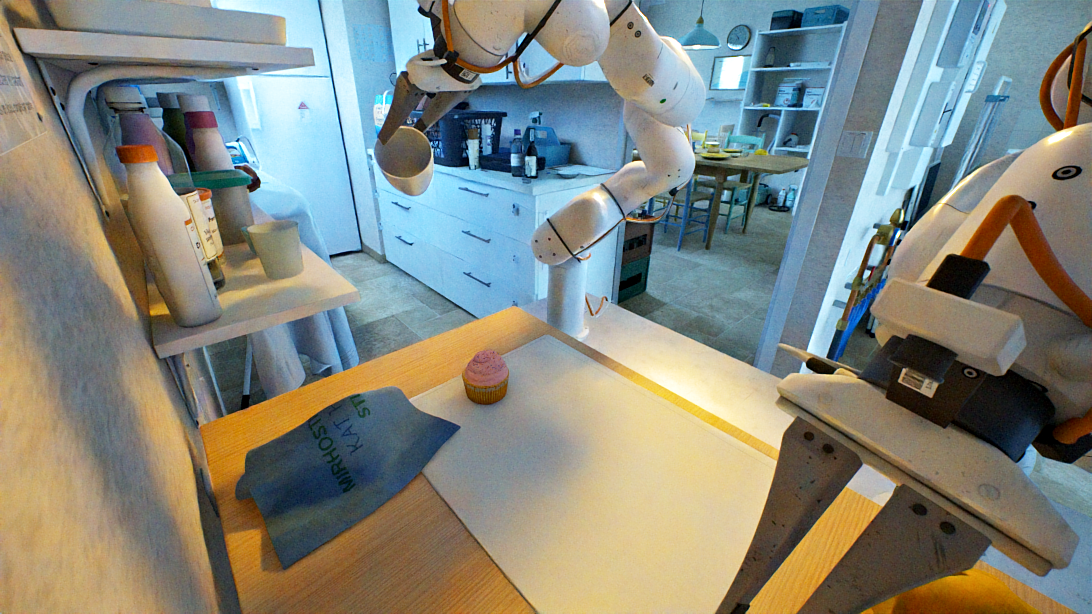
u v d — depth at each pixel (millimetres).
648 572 355
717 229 4320
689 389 886
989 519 165
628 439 492
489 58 477
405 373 609
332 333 1607
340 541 380
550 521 397
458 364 631
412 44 2701
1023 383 172
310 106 3046
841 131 1455
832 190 1527
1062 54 344
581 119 2295
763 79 5041
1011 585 349
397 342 2317
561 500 418
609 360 642
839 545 379
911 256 283
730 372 941
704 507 411
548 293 1041
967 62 1533
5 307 165
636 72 566
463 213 2324
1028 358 167
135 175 464
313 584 347
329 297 610
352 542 379
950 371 167
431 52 494
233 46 452
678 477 444
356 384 586
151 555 228
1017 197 150
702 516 403
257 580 349
